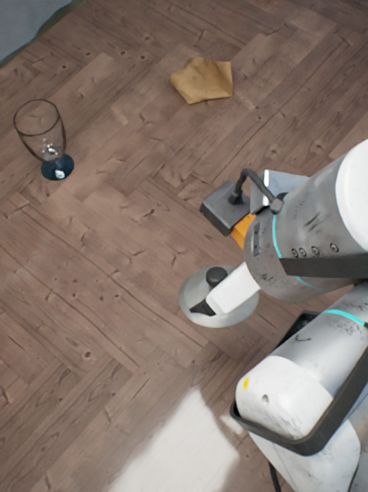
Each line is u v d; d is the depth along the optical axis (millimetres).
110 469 969
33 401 1030
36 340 1082
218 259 1127
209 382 1021
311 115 1265
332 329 469
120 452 980
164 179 1220
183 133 1270
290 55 1347
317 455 423
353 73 1308
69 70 1381
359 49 1339
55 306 1109
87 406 1019
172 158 1243
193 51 1377
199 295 847
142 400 1016
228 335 1057
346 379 433
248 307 837
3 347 1080
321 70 1320
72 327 1088
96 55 1396
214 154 1239
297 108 1276
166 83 1339
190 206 1186
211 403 1004
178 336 1063
